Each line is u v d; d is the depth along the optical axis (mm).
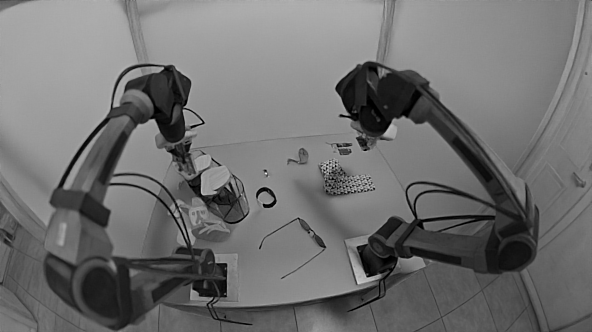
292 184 696
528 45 157
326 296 428
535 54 149
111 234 350
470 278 1003
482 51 271
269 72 673
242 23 533
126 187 452
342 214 608
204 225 494
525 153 203
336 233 561
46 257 66
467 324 760
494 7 193
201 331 822
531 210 127
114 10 299
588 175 358
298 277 466
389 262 400
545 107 160
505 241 151
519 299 731
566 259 450
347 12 553
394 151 720
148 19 426
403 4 471
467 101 353
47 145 170
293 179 713
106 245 116
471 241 235
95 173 128
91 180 122
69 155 237
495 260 164
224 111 745
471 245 228
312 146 848
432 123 217
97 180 130
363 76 276
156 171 641
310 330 891
